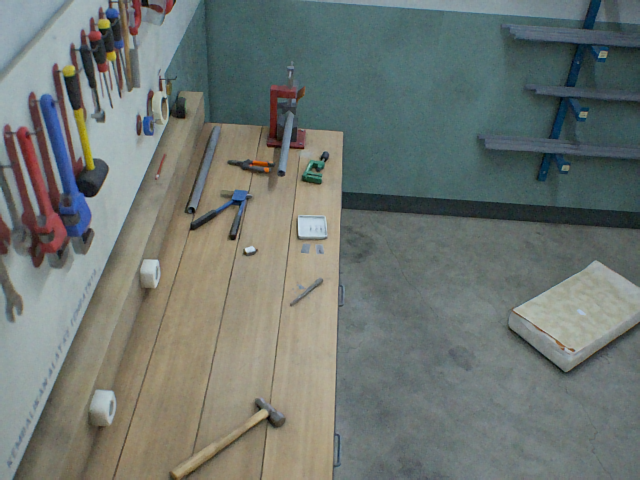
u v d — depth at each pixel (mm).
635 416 2973
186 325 2040
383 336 3258
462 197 3952
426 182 3898
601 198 3916
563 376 3126
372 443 2793
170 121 2685
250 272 2238
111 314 1865
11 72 1309
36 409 1542
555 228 3999
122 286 1952
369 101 3597
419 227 3934
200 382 1879
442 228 3939
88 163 1651
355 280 3554
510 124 3646
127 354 1941
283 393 1865
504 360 3182
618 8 3241
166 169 2424
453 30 3341
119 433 1739
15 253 1380
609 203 3935
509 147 3555
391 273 3612
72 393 1655
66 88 1526
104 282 1961
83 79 1694
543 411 2966
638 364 3209
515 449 2809
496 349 3233
